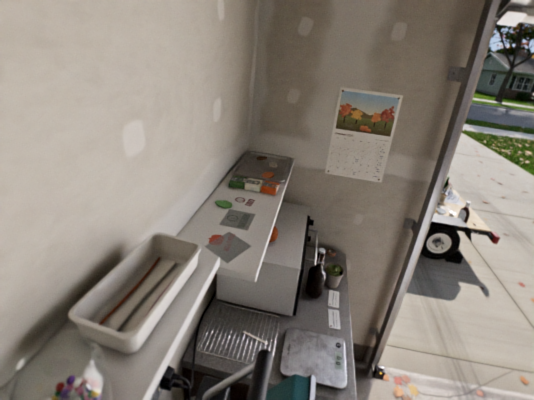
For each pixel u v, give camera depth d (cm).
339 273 124.7
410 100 119.7
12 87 27.7
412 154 127.0
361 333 167.1
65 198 36.4
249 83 120.8
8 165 28.5
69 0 32.4
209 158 87.5
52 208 34.6
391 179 132.5
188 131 70.1
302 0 114.2
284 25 118.5
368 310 160.4
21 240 31.0
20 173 29.9
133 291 44.9
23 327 32.4
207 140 83.6
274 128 134.1
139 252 48.3
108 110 41.9
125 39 43.0
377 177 133.0
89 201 40.8
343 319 108.2
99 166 41.8
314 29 117.0
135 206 52.5
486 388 164.1
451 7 105.9
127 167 48.5
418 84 117.1
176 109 62.4
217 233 74.2
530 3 95.5
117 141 45.0
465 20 106.5
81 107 36.8
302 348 93.7
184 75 63.6
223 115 94.2
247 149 136.0
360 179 135.2
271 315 101.8
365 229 143.5
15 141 28.8
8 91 27.4
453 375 170.6
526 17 97.2
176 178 67.5
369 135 127.2
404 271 138.5
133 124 48.3
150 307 42.5
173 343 38.1
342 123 127.5
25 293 32.2
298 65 122.9
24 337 32.7
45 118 31.9
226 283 105.2
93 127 39.5
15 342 31.6
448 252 271.4
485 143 755.0
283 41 120.7
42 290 34.6
